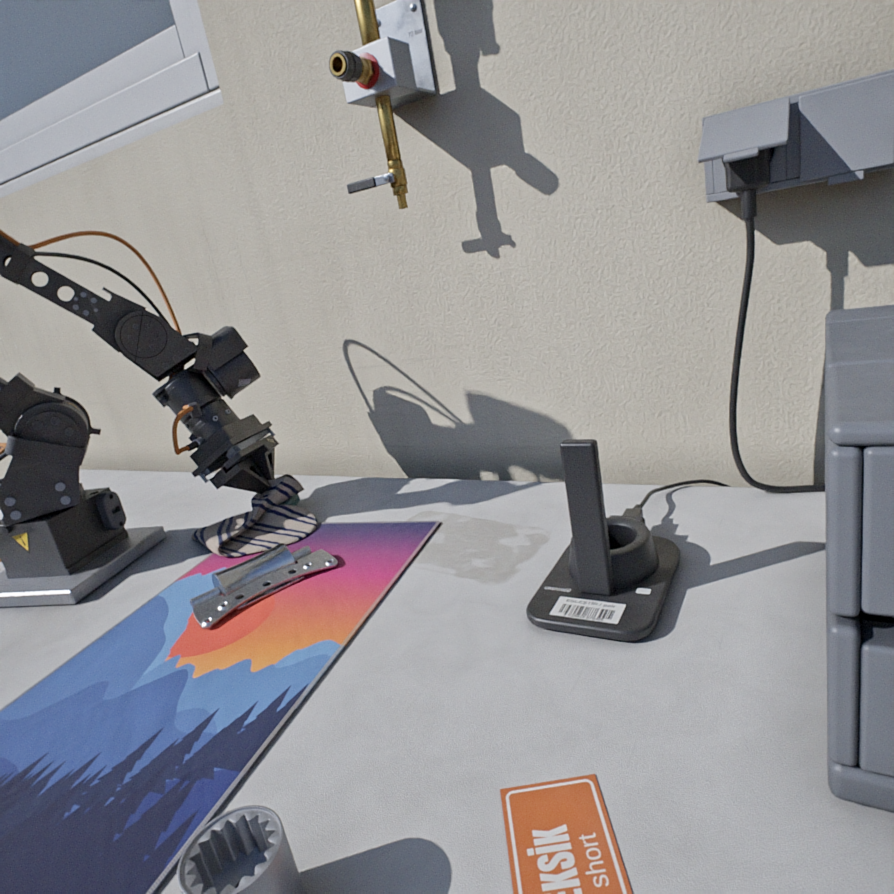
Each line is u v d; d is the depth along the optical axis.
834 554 0.258
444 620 0.505
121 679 0.505
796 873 0.271
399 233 0.761
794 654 0.396
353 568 0.615
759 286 0.595
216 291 0.945
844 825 0.287
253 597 0.586
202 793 0.373
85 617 0.627
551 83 0.621
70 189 1.026
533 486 0.736
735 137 0.491
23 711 0.487
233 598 0.583
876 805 0.283
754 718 0.354
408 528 0.682
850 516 0.250
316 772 0.376
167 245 0.962
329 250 0.819
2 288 1.225
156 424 1.136
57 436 0.680
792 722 0.347
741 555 0.515
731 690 0.377
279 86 0.771
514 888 0.286
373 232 0.778
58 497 0.690
